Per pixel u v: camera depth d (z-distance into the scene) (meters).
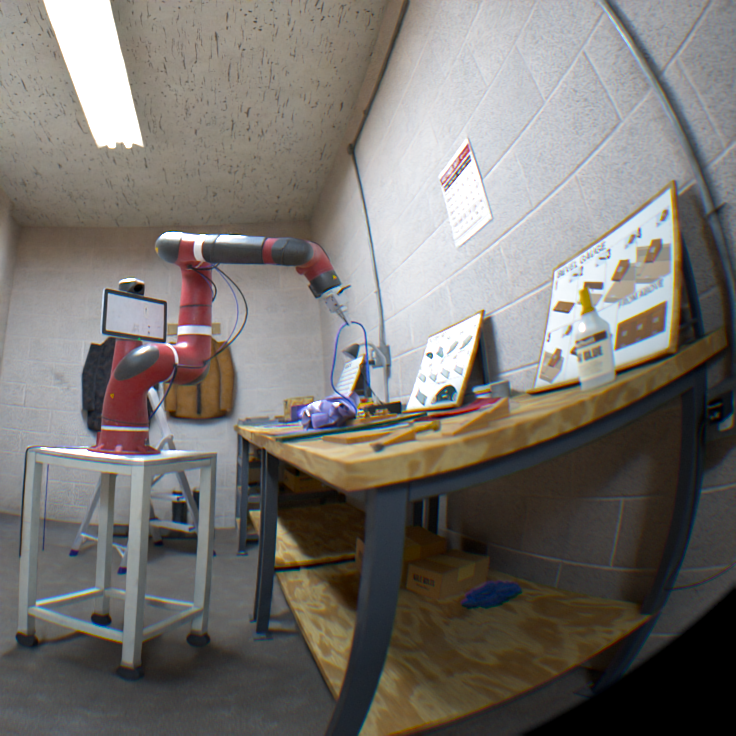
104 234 4.105
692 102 0.496
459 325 1.272
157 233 4.058
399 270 1.936
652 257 0.509
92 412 3.060
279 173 3.319
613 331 0.530
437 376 1.234
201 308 1.552
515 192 1.102
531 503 0.622
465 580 0.517
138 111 2.788
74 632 0.816
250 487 2.410
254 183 3.440
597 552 0.288
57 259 3.996
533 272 0.968
